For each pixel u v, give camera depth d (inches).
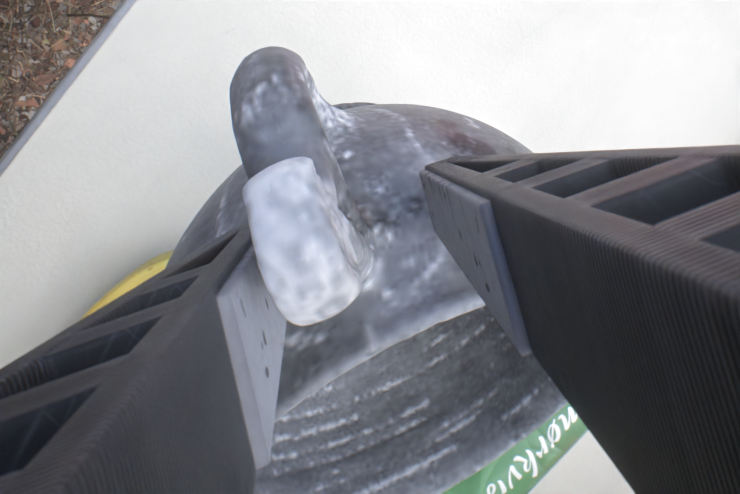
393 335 2.59
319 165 2.11
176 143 8.97
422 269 2.81
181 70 8.80
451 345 5.40
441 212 2.41
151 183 8.97
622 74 11.32
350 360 2.54
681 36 11.59
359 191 3.07
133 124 8.73
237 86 2.40
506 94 10.60
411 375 5.31
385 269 2.79
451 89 10.25
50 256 8.71
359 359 2.55
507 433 4.64
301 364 2.58
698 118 12.11
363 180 3.13
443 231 2.49
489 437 4.68
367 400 5.12
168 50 8.69
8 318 8.69
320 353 2.59
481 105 10.49
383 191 3.07
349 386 5.18
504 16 10.30
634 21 11.18
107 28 8.40
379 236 2.86
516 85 10.63
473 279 2.05
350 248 2.06
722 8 11.78
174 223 9.19
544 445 8.95
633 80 11.42
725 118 12.34
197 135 9.05
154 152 8.90
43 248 8.66
